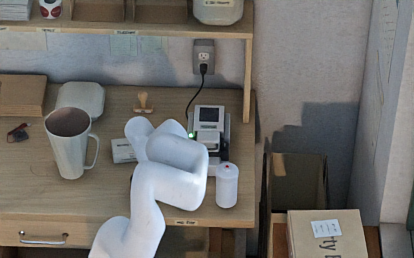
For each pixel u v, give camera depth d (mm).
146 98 3631
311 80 3739
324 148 3931
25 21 3439
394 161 3078
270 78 3740
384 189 3147
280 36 3628
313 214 3150
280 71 3720
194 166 2746
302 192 3843
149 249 2679
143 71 3740
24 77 3717
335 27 3598
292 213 3152
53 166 3478
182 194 2664
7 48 3695
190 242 3741
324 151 3940
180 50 3678
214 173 3437
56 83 3776
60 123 3406
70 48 3689
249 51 3450
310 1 3537
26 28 3424
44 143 3555
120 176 3449
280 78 3739
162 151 2743
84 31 3423
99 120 3639
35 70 3753
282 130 3885
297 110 3825
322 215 3148
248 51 3450
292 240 3077
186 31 3411
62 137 3287
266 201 3606
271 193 3852
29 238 3408
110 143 3559
